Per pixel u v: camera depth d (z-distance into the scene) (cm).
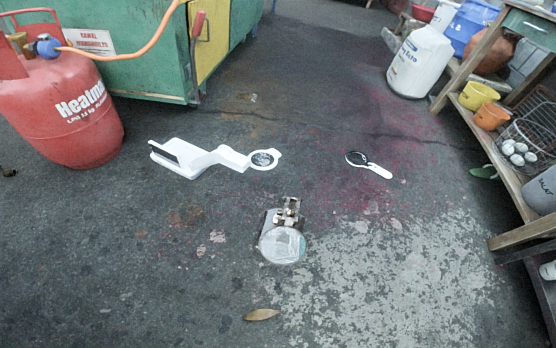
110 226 62.6
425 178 98.0
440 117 137.8
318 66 160.0
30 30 49.4
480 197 94.6
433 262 70.3
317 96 131.0
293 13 262.5
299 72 148.9
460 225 82.5
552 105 93.0
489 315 57.9
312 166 93.3
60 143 59.1
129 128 92.3
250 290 57.5
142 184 75.1
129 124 93.9
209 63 90.7
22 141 77.0
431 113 138.1
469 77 124.8
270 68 147.1
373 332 52.9
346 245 71.4
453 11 147.9
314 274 63.3
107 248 57.9
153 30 59.8
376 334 52.5
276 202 79.2
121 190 71.9
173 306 50.9
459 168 106.4
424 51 119.3
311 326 52.7
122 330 44.0
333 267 65.6
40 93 46.7
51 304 43.6
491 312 58.6
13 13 43.6
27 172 68.4
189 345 44.9
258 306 54.7
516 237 66.9
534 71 108.5
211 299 54.1
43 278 47.5
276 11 259.1
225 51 106.6
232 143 95.5
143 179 76.6
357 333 52.4
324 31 224.4
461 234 79.6
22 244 51.9
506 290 64.4
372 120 122.7
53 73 48.5
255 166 88.0
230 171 85.4
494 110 102.8
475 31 128.7
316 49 183.4
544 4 105.8
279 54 165.2
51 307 43.1
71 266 51.8
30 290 44.3
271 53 164.6
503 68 138.2
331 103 128.0
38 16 54.3
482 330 54.3
